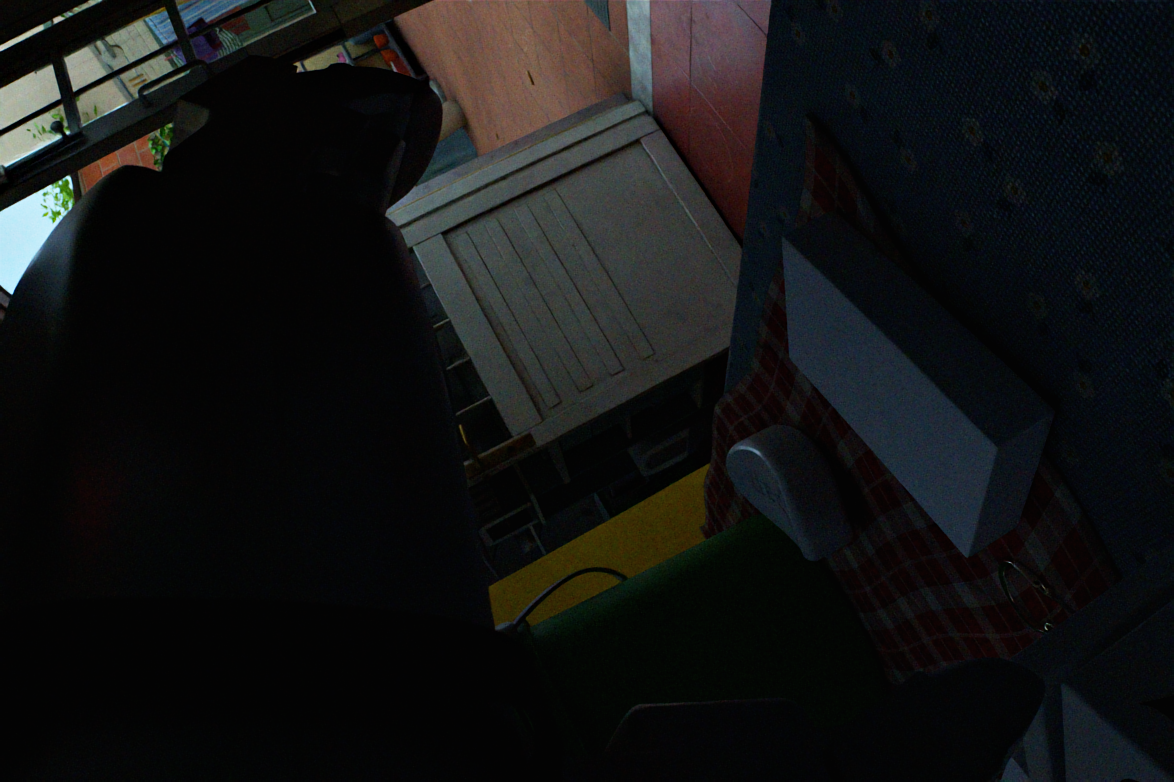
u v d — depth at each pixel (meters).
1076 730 0.139
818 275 0.275
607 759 0.079
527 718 0.460
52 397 0.053
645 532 2.150
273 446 0.057
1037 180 0.197
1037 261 0.211
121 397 0.054
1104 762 0.135
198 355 0.059
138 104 1.588
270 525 0.053
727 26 2.185
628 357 2.718
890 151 0.248
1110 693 0.132
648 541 2.112
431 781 0.051
